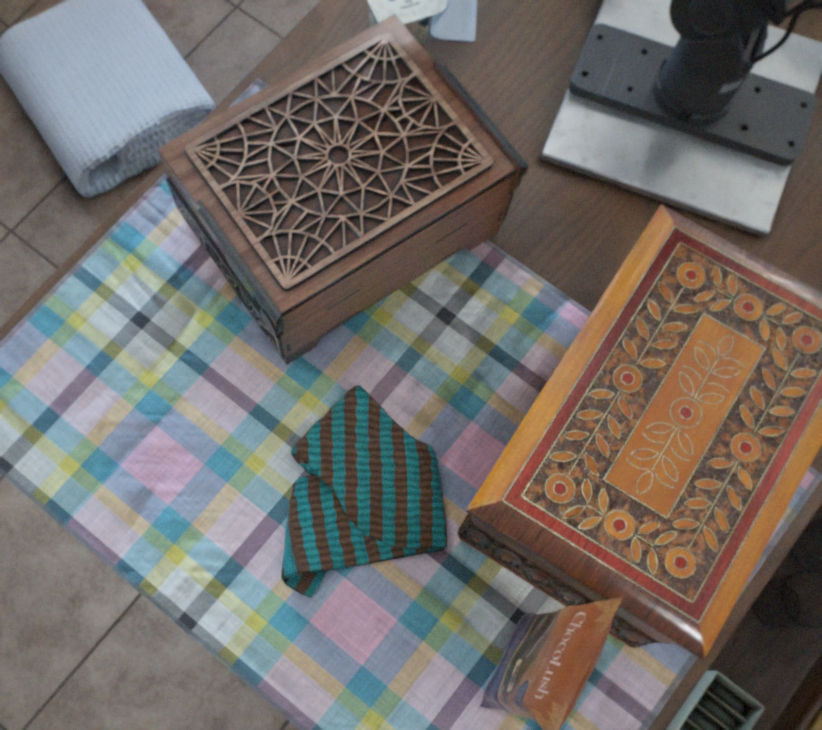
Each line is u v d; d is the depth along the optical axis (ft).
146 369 2.078
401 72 1.932
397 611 1.930
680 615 1.536
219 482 2.007
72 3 5.122
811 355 1.657
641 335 1.669
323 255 1.820
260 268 1.813
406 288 2.128
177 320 2.110
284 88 1.923
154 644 4.494
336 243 1.827
